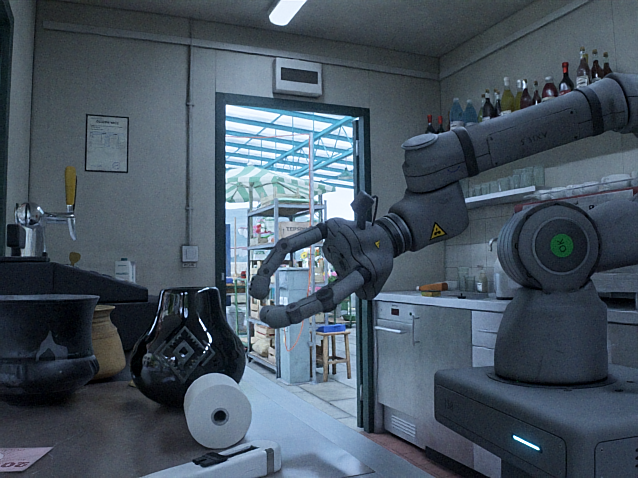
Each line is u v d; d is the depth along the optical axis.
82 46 2.968
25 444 0.509
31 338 0.624
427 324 2.944
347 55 3.607
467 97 3.598
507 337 0.738
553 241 0.706
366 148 3.614
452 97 3.750
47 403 0.656
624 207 0.729
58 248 2.867
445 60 3.824
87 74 2.971
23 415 0.613
